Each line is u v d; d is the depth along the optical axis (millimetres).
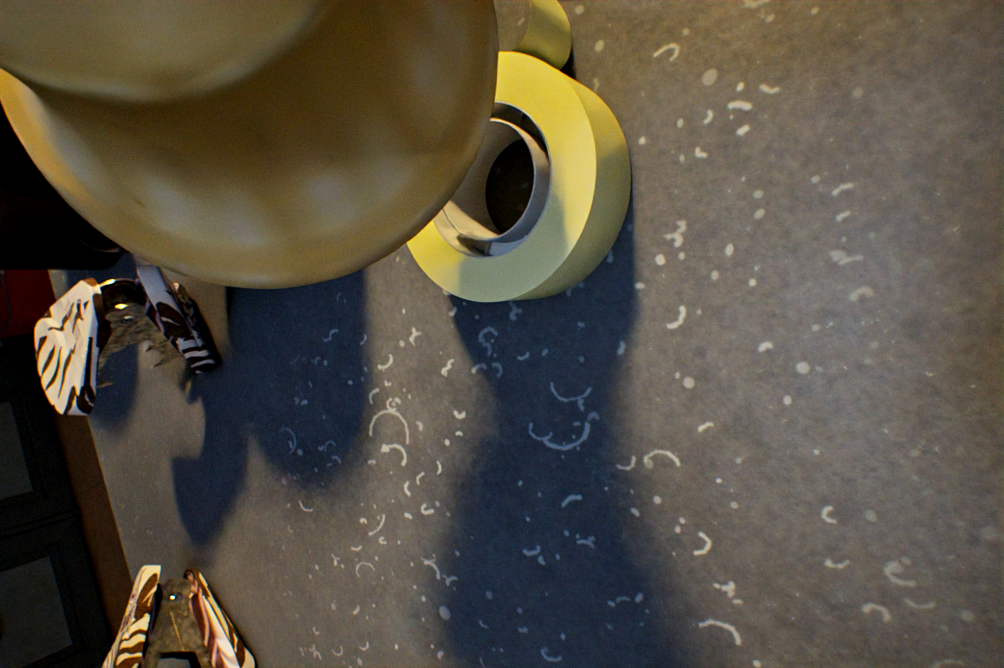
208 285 236
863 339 108
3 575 2165
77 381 200
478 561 168
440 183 99
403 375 178
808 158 110
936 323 102
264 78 54
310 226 90
